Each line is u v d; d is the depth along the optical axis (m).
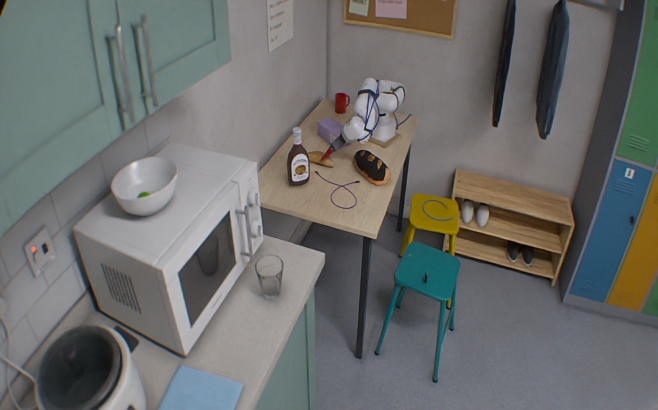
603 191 2.055
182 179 1.147
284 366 1.294
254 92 1.919
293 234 2.752
